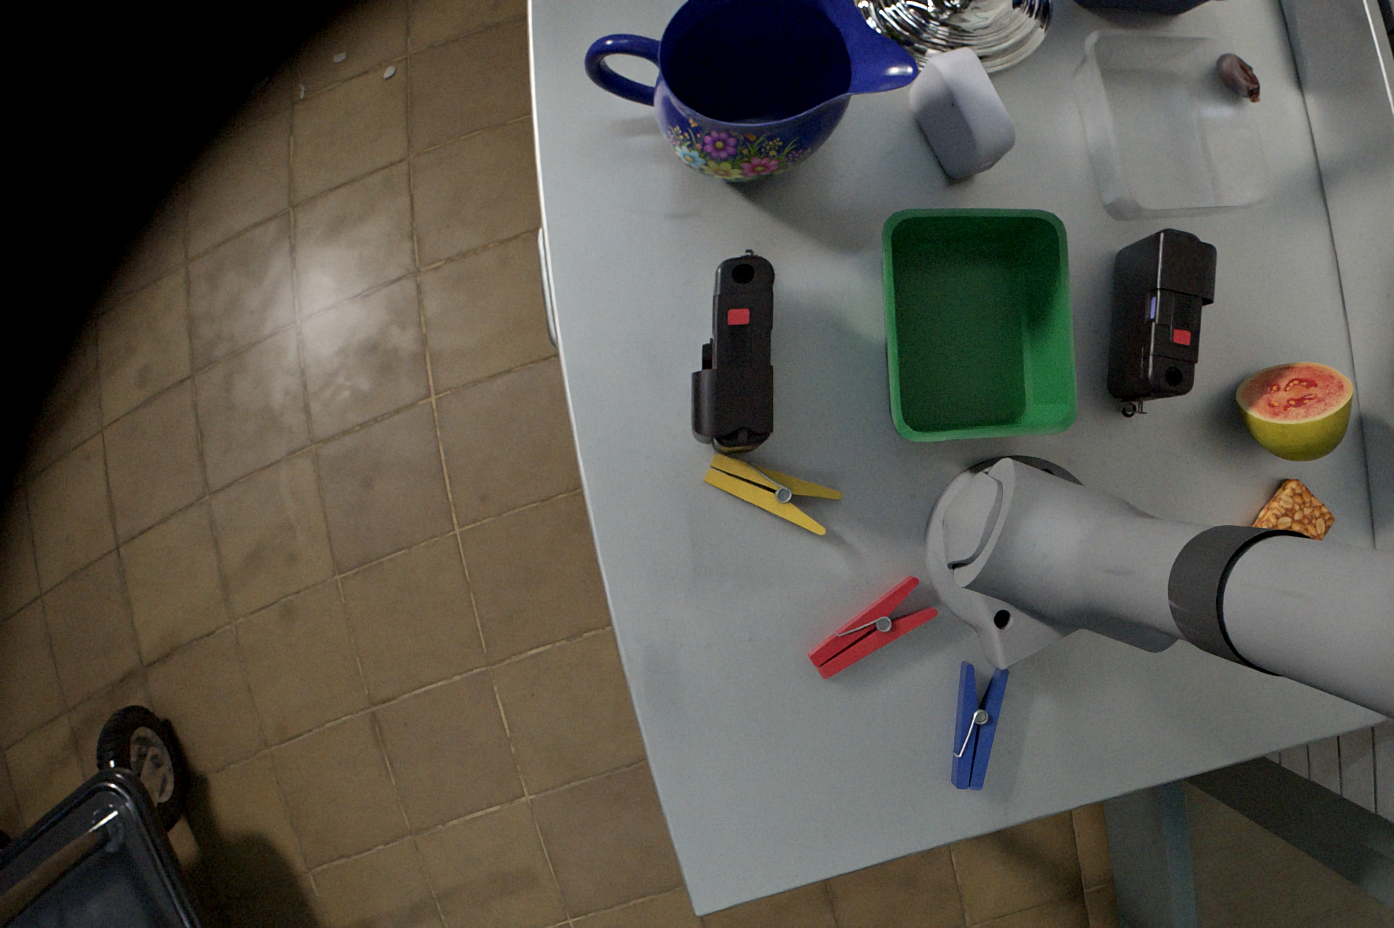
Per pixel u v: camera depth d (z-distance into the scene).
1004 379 0.522
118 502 0.879
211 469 0.941
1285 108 0.506
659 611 0.504
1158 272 0.467
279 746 1.121
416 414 1.052
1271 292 0.553
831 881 1.503
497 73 0.887
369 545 1.089
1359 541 0.635
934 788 0.594
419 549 1.121
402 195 0.914
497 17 0.842
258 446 0.964
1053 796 0.623
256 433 0.956
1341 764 0.823
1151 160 0.497
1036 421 0.519
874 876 1.525
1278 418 0.528
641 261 0.430
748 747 0.547
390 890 1.256
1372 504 0.625
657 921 1.427
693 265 0.441
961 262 0.488
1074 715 0.609
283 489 1.005
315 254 0.892
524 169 0.973
